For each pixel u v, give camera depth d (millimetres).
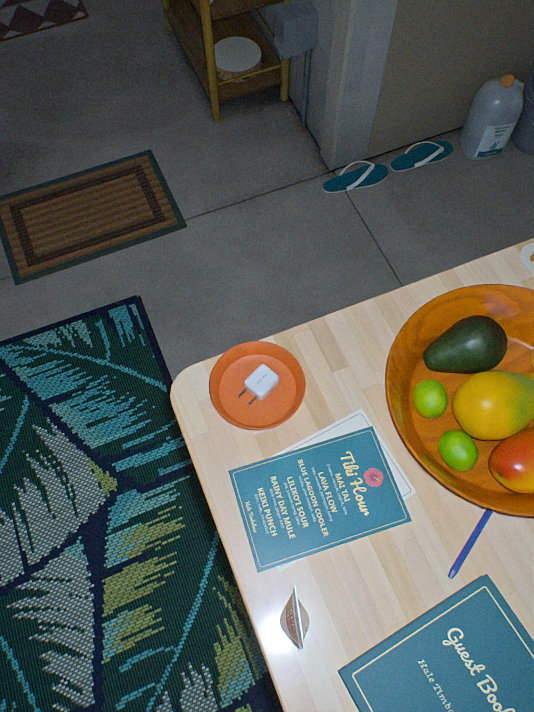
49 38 2587
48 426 1829
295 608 669
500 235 2140
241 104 2422
